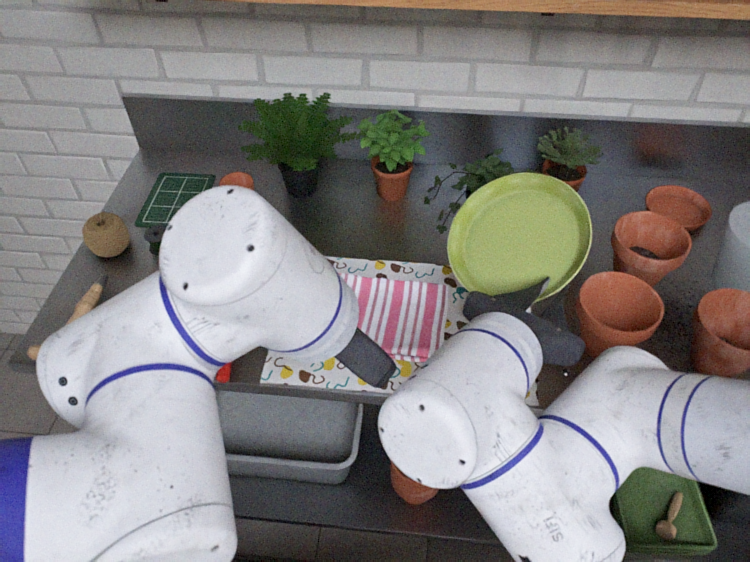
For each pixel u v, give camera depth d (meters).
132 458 0.406
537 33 1.175
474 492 0.563
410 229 1.254
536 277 0.860
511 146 1.341
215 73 1.311
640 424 0.573
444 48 1.216
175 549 0.383
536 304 1.115
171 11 1.221
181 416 0.441
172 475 0.406
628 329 1.030
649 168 1.345
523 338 0.634
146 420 0.430
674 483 1.554
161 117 1.384
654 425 0.561
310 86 1.313
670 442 0.547
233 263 0.433
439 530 1.526
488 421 0.535
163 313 0.481
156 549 0.377
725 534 1.511
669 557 1.476
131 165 1.411
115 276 1.175
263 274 0.441
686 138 1.280
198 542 0.390
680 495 1.513
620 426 0.587
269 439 1.697
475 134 1.328
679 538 1.462
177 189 1.345
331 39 1.226
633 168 1.349
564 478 0.554
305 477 1.576
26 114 1.449
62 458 0.392
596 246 1.214
